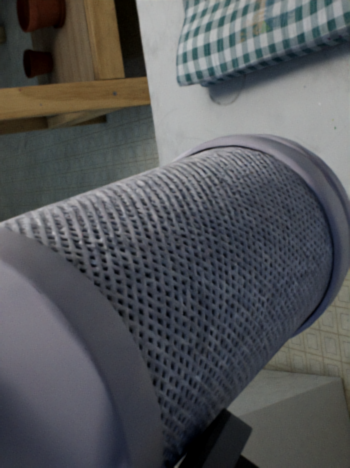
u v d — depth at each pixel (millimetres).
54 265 109
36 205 3755
